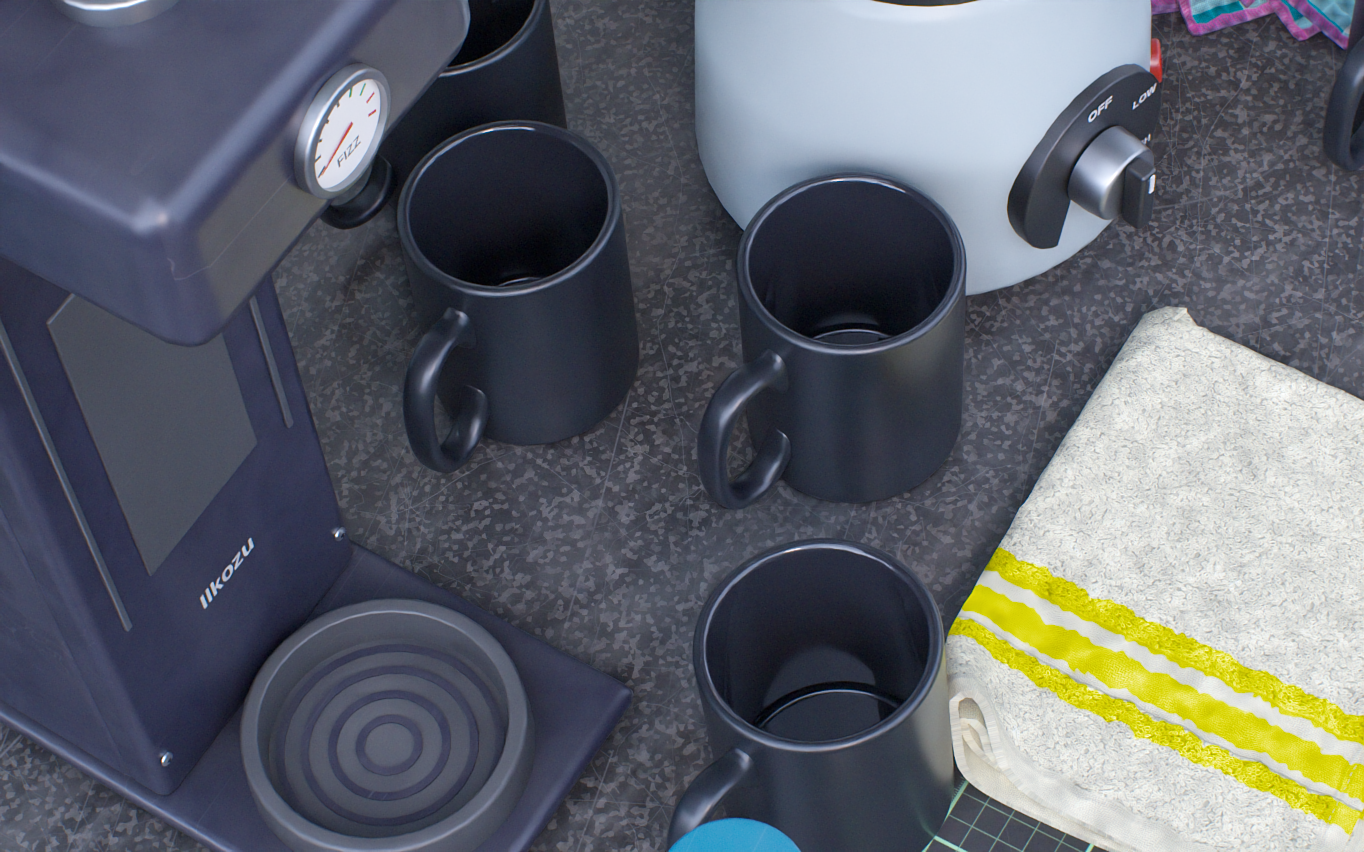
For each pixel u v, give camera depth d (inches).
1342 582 40.15
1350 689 39.18
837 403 39.95
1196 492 41.14
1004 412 42.91
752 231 40.19
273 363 36.57
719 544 41.91
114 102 25.89
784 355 39.52
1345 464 41.26
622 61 47.23
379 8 26.79
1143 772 38.68
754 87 41.64
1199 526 40.81
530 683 40.08
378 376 43.95
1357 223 44.53
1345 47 46.43
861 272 42.39
